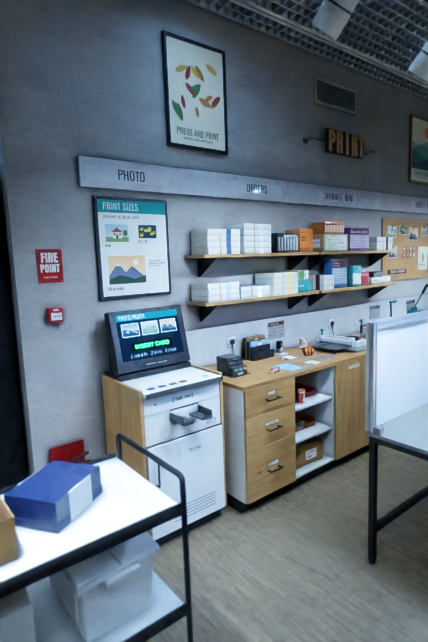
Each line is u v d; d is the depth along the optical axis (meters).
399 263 4.990
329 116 4.055
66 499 1.349
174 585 2.299
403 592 2.191
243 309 3.585
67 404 2.729
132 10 2.781
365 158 4.457
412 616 2.043
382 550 2.509
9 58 2.370
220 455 2.809
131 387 2.506
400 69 4.264
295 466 3.141
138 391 2.423
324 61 3.949
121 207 2.821
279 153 3.693
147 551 1.436
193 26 3.070
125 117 2.811
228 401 2.903
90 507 1.450
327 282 3.867
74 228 2.666
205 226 3.277
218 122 3.257
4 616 1.170
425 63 1.959
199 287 3.127
